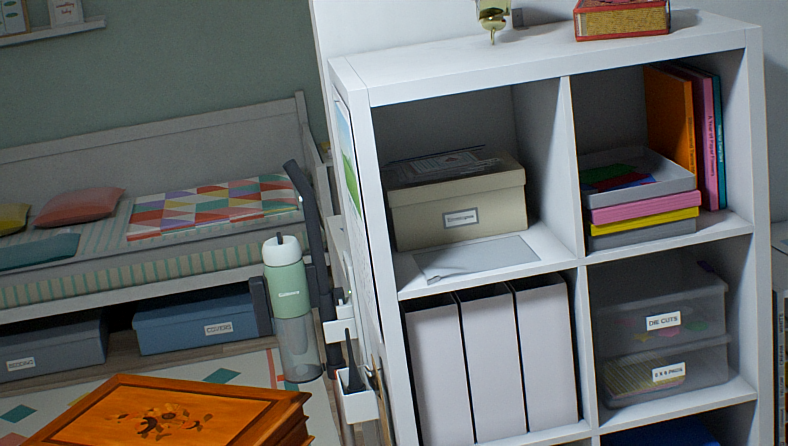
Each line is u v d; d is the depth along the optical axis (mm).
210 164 5414
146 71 5277
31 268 4478
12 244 4843
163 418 2561
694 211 2050
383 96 1879
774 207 2505
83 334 4607
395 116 2302
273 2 5287
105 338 4808
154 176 5384
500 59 1958
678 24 2078
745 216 2094
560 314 2089
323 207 4538
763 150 2023
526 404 2140
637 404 2196
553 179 2096
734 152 2094
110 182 5356
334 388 2504
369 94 1874
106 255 4512
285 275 2373
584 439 2196
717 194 2154
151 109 5332
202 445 2410
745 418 2253
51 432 2559
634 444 2280
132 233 4620
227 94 5373
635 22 1996
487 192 2180
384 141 2312
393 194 2150
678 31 2004
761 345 2138
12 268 4485
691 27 2029
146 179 5382
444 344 2067
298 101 5385
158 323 4651
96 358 4652
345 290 2884
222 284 4564
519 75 1908
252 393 2632
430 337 2058
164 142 5347
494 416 2126
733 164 2109
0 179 5262
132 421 2566
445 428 2116
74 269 4490
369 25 2241
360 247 2098
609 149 2399
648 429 2330
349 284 2425
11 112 5221
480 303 2056
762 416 2185
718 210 2167
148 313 4714
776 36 2390
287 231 4595
